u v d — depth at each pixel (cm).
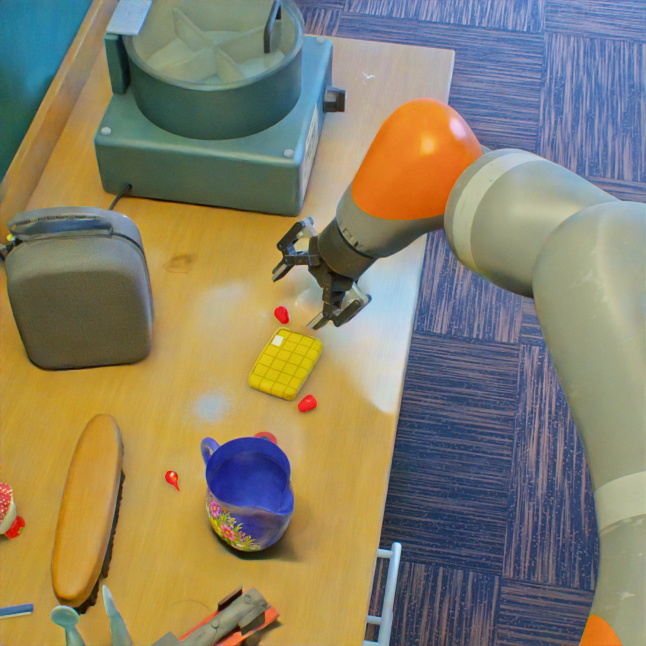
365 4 360.3
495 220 113.2
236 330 158.2
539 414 261.2
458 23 354.6
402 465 252.1
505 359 271.2
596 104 330.8
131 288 142.5
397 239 138.3
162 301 161.4
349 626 130.8
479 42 348.6
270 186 167.5
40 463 144.2
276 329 158.4
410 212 133.2
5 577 134.2
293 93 169.0
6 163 168.4
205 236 169.5
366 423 148.6
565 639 226.8
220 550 136.7
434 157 127.9
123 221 144.9
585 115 327.7
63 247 140.3
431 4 360.7
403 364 154.9
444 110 130.3
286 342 154.9
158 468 143.9
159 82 161.1
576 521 243.7
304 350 153.7
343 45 199.0
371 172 133.9
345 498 141.5
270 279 164.3
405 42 348.2
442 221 134.5
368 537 138.1
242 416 149.1
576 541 240.7
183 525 138.8
